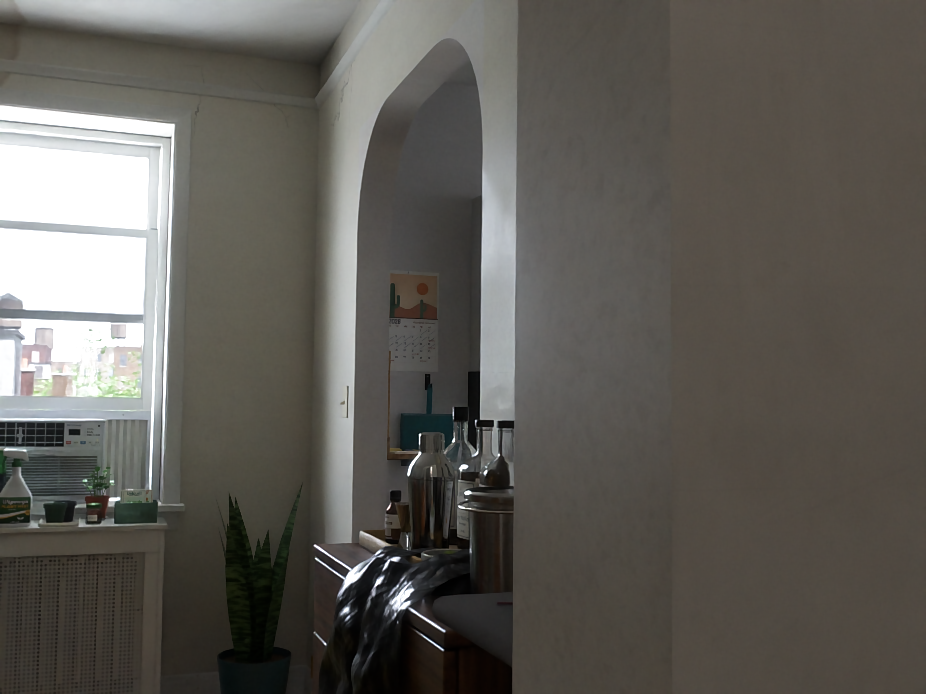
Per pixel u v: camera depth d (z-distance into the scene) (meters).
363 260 3.359
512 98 2.075
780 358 0.306
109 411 3.913
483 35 2.255
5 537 3.342
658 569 0.294
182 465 3.798
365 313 3.351
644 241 0.309
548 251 0.377
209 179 3.901
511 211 2.059
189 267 3.853
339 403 3.525
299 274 4.005
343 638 1.519
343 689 1.490
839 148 0.319
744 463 0.299
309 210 4.035
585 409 0.343
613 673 0.318
